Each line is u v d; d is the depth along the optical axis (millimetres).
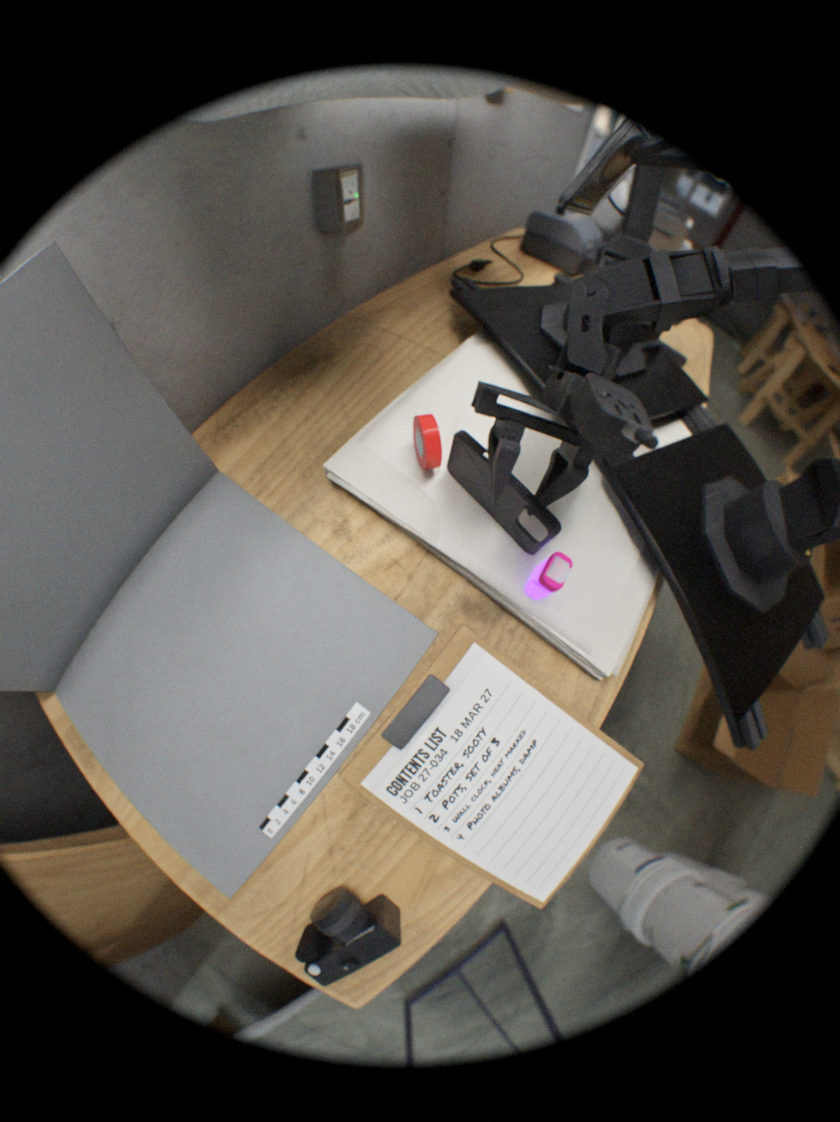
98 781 304
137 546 379
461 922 871
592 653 350
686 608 353
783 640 305
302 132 230
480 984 755
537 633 386
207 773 319
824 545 792
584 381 182
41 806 485
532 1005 691
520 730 346
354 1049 597
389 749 339
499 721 349
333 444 465
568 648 357
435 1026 666
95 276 205
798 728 753
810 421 1909
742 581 322
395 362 524
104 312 243
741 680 290
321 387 503
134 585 387
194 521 418
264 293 409
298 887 284
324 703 352
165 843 288
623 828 978
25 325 131
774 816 904
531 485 416
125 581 388
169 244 246
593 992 688
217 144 183
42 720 437
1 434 160
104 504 301
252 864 286
